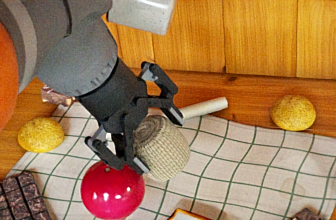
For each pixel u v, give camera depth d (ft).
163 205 4.076
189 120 4.537
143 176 4.239
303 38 4.561
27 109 4.731
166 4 3.487
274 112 4.414
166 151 3.651
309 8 4.428
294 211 3.976
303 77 4.736
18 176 4.262
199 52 4.767
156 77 3.547
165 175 3.708
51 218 4.070
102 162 3.854
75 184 4.234
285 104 4.397
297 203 4.014
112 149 4.411
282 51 4.646
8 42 2.009
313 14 4.447
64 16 2.690
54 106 4.729
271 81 4.743
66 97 4.668
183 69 4.872
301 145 4.316
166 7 3.489
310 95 4.621
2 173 4.345
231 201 4.059
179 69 4.878
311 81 4.714
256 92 4.679
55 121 4.478
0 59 1.857
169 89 3.610
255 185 4.128
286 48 4.627
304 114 4.353
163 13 3.497
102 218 3.833
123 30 4.772
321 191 4.059
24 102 4.779
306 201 4.019
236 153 4.313
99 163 3.854
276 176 4.163
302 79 4.734
